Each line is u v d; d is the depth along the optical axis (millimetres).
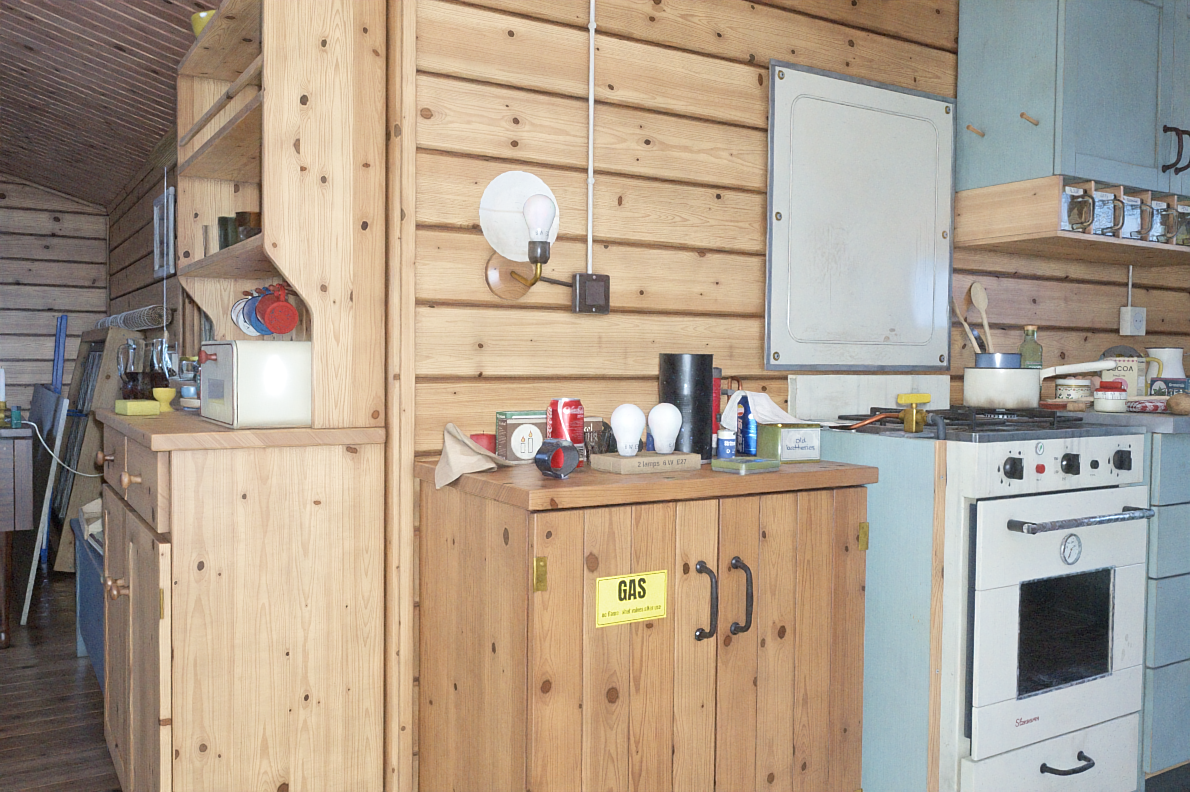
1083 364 2206
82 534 2981
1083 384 2491
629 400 2081
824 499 1755
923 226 2505
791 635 1726
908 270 2482
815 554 1748
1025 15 2402
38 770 2372
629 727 1555
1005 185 2453
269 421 1753
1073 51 2337
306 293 1747
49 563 4708
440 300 1858
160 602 1638
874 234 2416
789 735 1731
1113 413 2238
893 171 2442
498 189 1861
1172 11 2547
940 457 1734
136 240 4813
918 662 1770
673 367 1811
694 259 2156
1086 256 2772
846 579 1790
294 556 1753
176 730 1661
